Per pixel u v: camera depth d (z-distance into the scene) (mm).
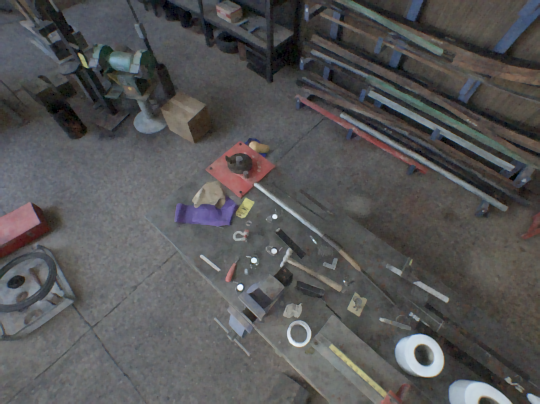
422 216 2569
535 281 2281
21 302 2130
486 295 2230
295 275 1441
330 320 1266
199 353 2067
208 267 1468
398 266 1458
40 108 3305
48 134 3109
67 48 2691
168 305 2230
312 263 1470
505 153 2226
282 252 1500
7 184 2798
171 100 2899
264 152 2908
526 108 2277
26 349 2099
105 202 2684
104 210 2643
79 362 2045
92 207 2660
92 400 1937
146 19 4165
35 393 1977
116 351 2077
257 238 1540
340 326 1254
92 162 2913
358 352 1205
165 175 2824
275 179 1726
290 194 1673
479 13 2103
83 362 2045
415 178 2765
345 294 1395
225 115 3209
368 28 2693
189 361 2043
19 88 3466
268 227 1571
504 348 1275
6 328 2106
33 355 2078
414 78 2598
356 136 3023
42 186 2781
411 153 2760
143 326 2159
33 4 2172
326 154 2924
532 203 2465
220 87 3429
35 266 2389
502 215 2561
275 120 3163
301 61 2760
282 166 2860
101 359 2052
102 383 1981
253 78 3498
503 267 2334
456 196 2662
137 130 3113
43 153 2981
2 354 2096
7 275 2362
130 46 3852
